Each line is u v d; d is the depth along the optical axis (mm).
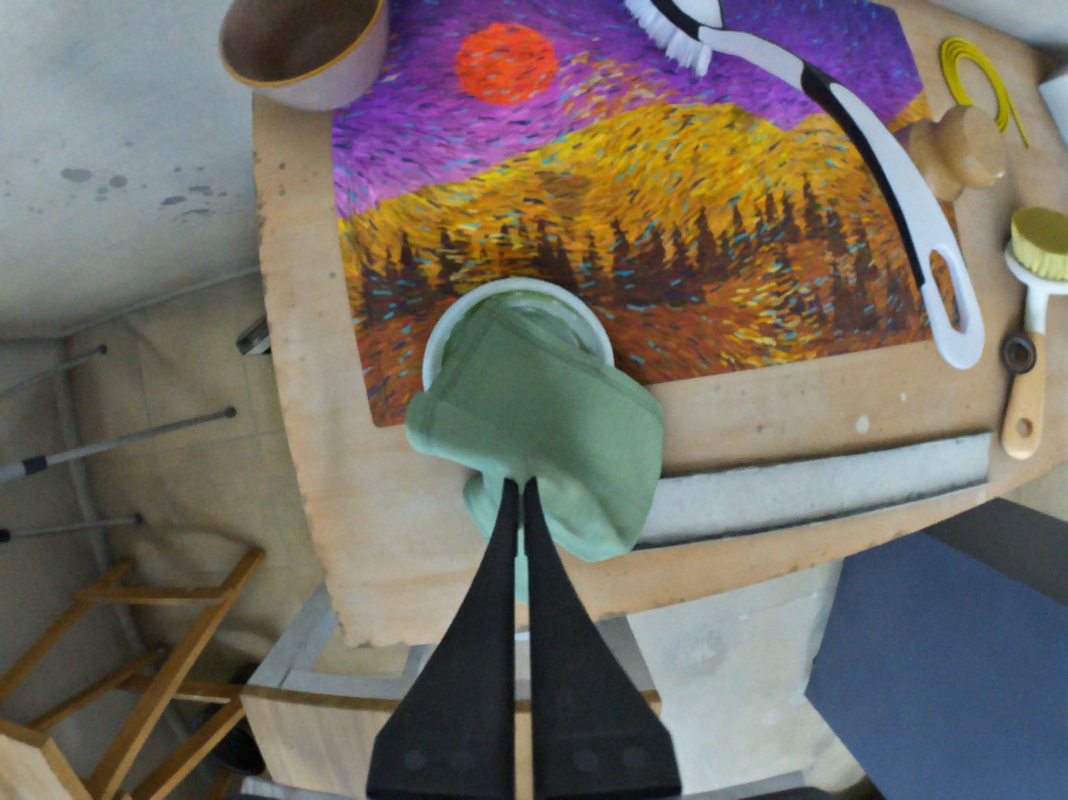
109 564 1075
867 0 243
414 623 290
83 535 997
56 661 770
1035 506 1192
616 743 77
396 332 267
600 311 269
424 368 246
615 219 263
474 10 242
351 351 268
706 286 269
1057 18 185
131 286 798
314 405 271
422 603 288
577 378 255
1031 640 483
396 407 272
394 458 276
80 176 346
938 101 255
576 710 85
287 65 230
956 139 178
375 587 286
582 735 79
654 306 270
